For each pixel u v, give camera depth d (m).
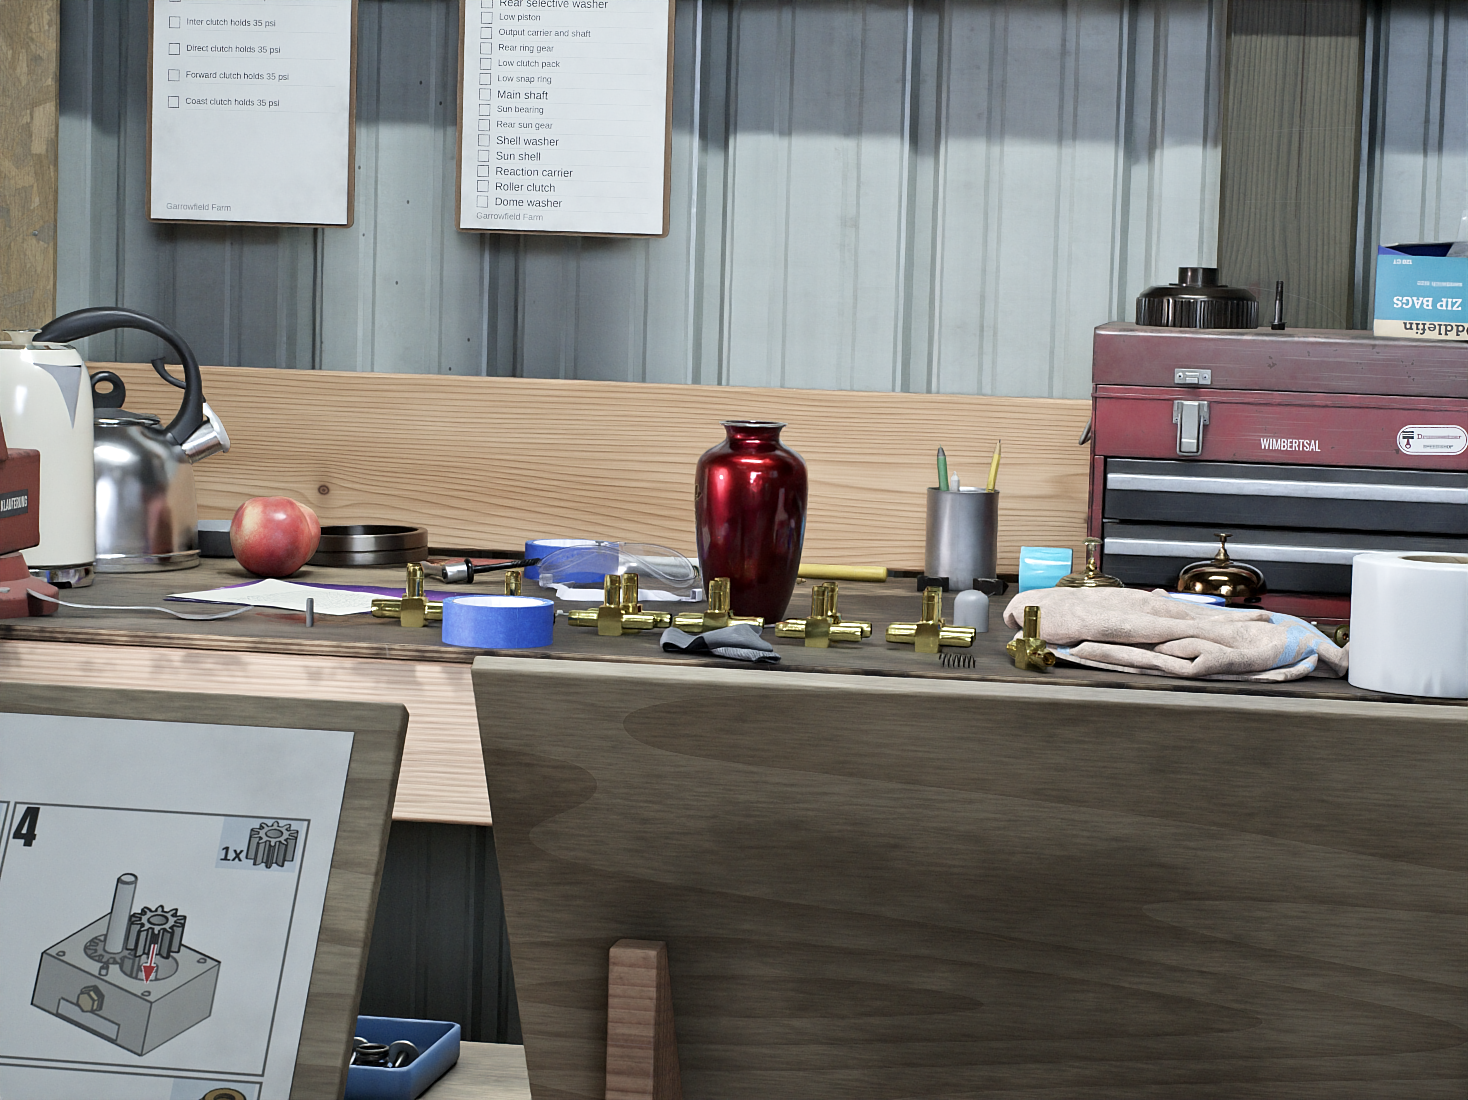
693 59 3.999
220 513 3.991
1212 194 3.915
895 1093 1.418
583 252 4.037
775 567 3.344
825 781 1.328
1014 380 3.966
